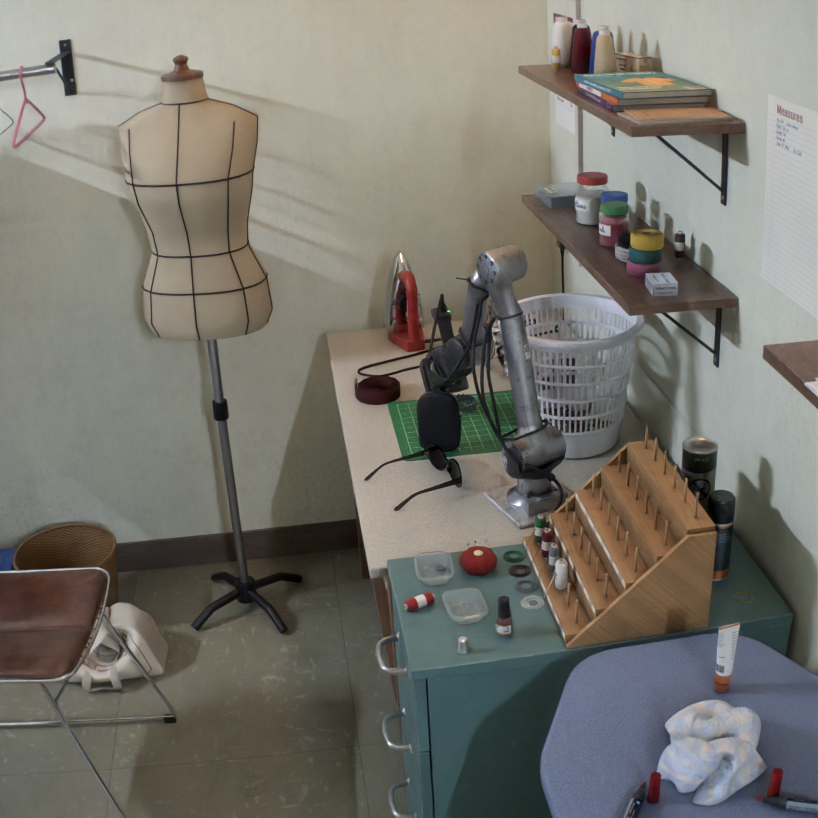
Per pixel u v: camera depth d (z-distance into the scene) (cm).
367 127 294.0
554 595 176.2
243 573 312.7
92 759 259.6
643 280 194.5
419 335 287.2
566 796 134.9
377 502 217.4
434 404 230.0
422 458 232.8
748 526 190.2
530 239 312.8
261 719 272.6
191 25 276.7
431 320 319.0
